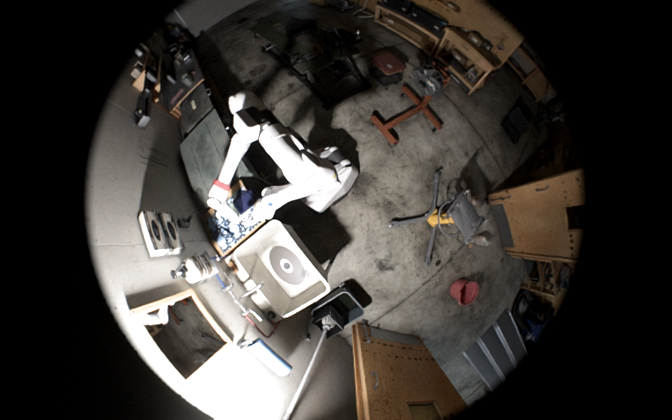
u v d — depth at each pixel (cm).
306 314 173.0
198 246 103.8
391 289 197.2
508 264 188.9
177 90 146.2
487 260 193.4
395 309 193.5
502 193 168.5
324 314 150.4
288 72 237.8
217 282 98.6
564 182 64.6
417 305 192.5
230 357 57.8
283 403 50.0
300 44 182.6
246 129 55.7
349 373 125.6
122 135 57.1
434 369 104.1
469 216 130.5
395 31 241.0
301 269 151.3
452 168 211.1
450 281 193.9
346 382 107.7
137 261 45.3
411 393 70.0
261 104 65.2
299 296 143.8
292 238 129.5
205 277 80.3
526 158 207.5
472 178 208.4
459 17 132.8
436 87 130.2
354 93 223.1
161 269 59.4
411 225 205.3
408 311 192.1
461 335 179.4
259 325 101.9
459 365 167.9
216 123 132.5
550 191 86.0
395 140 199.4
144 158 80.7
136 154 71.6
